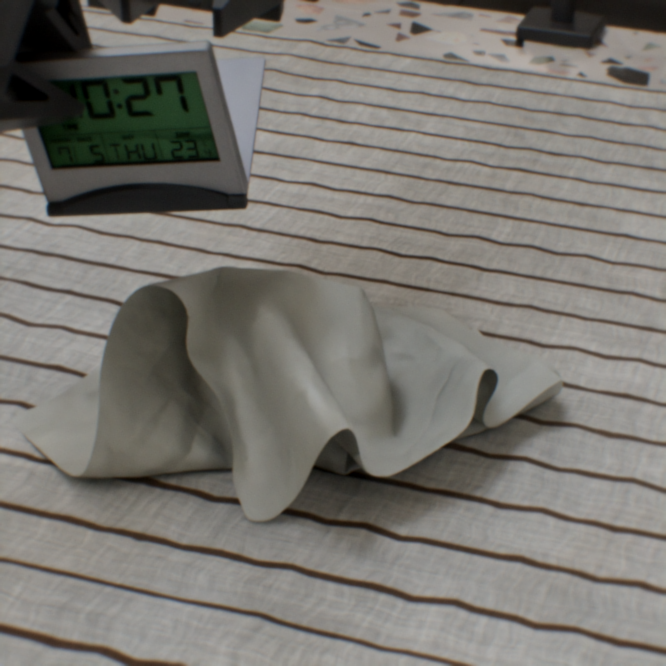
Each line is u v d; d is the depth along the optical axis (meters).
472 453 0.779
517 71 1.278
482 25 1.384
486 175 1.087
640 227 1.022
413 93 1.223
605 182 1.085
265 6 0.746
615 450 0.787
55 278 0.925
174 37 1.317
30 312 0.887
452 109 1.196
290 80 1.237
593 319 0.908
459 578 0.691
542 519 0.732
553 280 0.950
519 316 0.907
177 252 0.962
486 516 0.733
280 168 1.083
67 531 0.709
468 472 0.764
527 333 0.890
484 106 1.205
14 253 0.951
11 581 0.668
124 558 0.693
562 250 0.987
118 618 0.649
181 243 0.973
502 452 0.781
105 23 1.342
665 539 0.723
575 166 1.108
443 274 0.951
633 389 0.840
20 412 0.795
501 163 1.107
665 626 0.668
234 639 0.640
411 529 0.721
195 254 0.961
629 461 0.779
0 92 0.615
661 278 0.958
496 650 0.650
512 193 1.061
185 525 0.717
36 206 1.012
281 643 0.639
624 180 1.089
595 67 1.298
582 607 0.677
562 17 1.354
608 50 1.338
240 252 0.966
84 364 0.839
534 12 1.380
